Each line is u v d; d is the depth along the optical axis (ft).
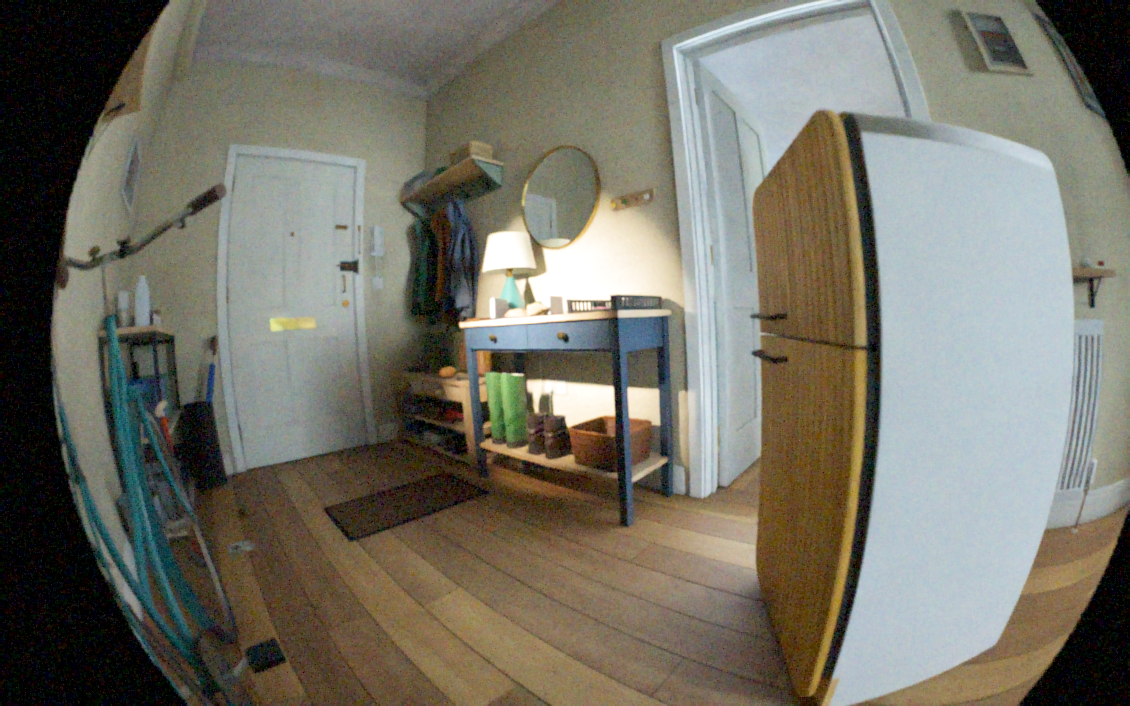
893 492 1.663
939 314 1.588
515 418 6.377
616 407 4.831
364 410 8.602
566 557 4.209
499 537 4.673
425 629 2.906
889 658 1.693
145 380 3.834
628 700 2.194
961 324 1.571
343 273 8.249
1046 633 1.106
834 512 1.837
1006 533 1.557
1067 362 1.447
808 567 2.143
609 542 4.507
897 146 1.563
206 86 4.962
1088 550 1.535
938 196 1.549
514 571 3.928
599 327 4.899
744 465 6.330
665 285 5.704
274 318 7.021
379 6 5.913
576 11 6.268
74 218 0.952
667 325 5.614
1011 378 1.533
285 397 7.213
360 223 8.457
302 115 7.072
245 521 4.339
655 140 5.582
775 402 3.004
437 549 4.327
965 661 1.601
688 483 5.691
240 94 5.744
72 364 1.345
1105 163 1.554
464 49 8.038
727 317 5.729
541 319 5.412
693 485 5.579
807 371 2.293
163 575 1.068
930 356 1.606
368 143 8.484
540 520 5.138
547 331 5.452
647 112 5.613
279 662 1.502
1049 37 1.433
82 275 1.654
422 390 8.080
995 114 2.773
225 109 5.541
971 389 1.578
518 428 6.406
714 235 5.634
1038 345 1.490
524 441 6.475
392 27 6.708
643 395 6.073
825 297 1.971
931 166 1.542
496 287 8.049
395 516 5.099
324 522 4.737
